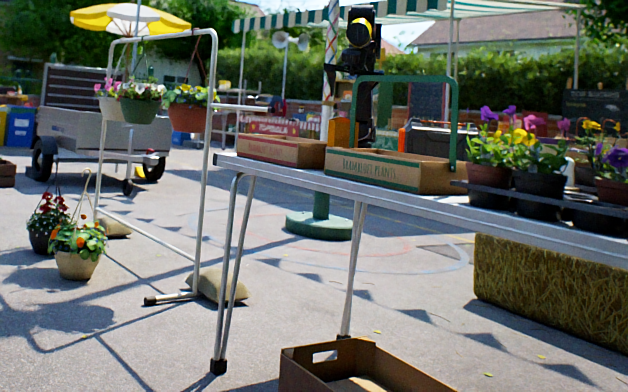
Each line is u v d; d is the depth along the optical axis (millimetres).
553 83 7730
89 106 6501
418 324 2513
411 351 2217
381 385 1747
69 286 2603
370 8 1672
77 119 5213
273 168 1681
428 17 7819
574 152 4542
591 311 2511
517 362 2223
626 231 1069
